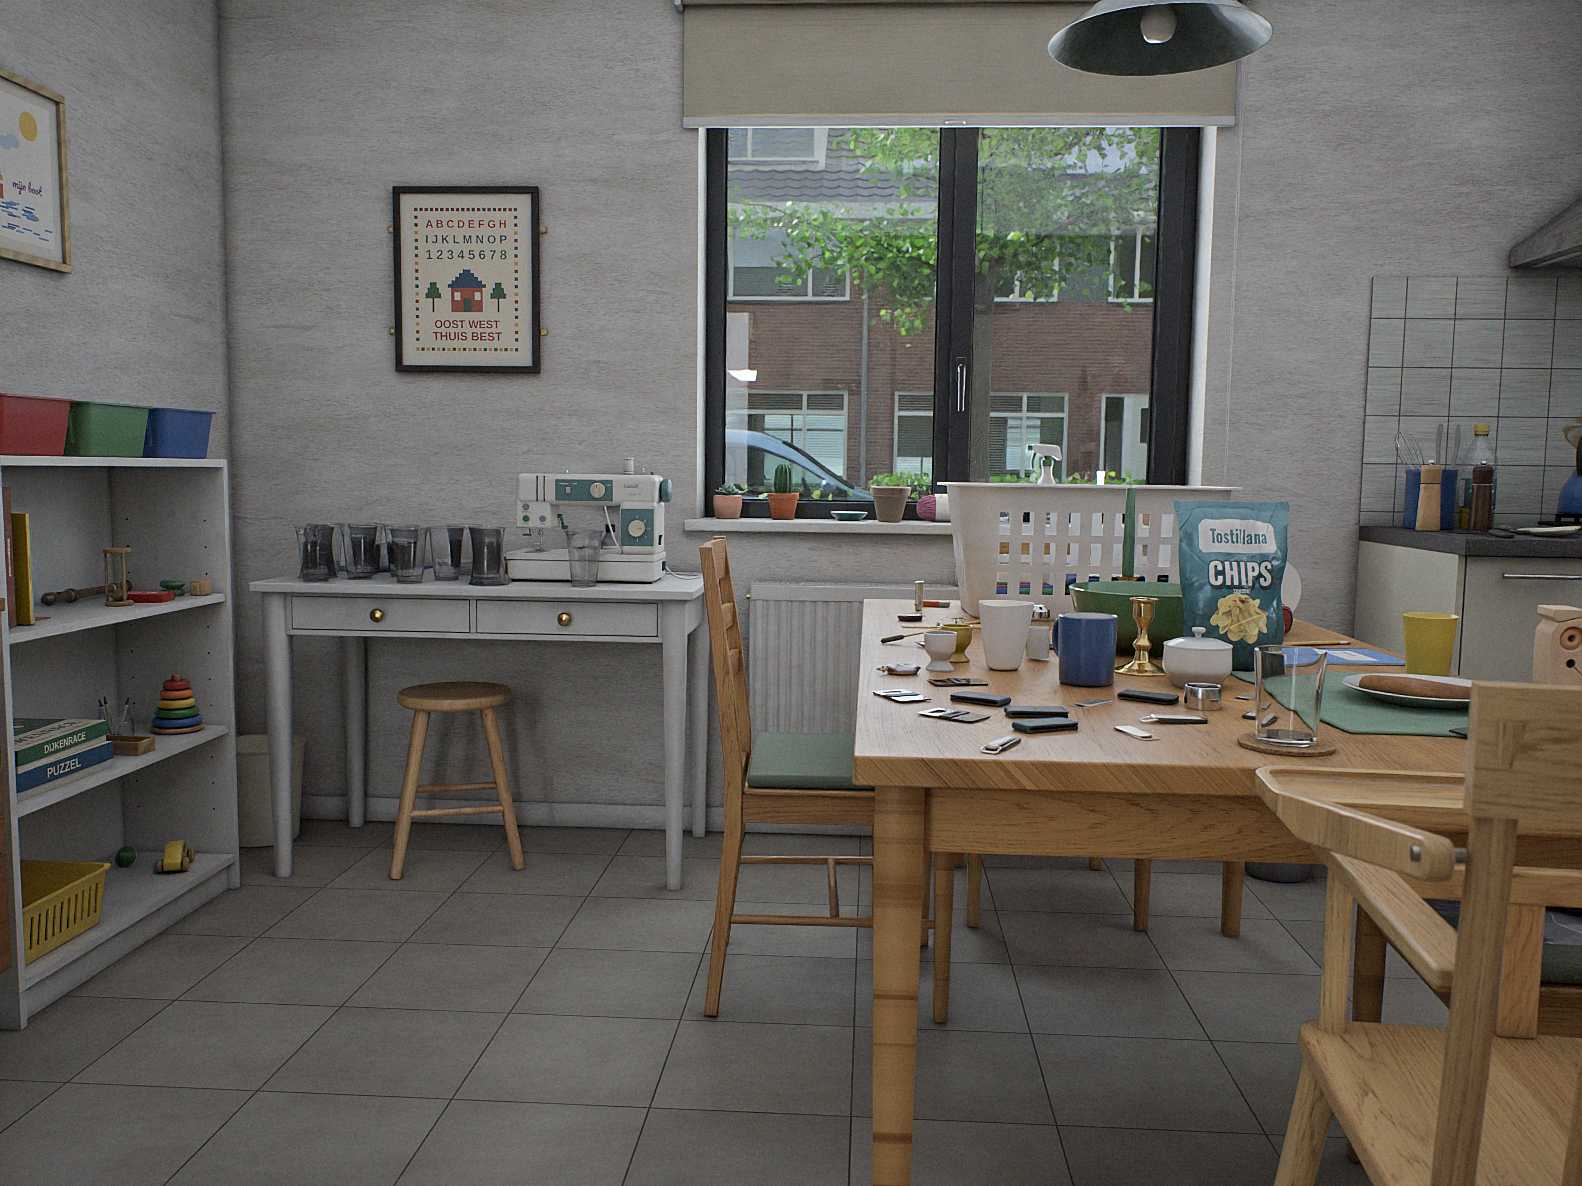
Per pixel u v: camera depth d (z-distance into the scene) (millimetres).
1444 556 2919
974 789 1327
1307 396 3409
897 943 1333
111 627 3012
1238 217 3375
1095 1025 2376
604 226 3477
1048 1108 2063
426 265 3505
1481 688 749
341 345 3552
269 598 3088
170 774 3055
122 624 3025
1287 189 3360
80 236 2901
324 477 3592
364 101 3483
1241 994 2527
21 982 2294
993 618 1835
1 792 2046
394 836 3447
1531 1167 882
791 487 3587
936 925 2352
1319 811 1004
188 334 3365
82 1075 2130
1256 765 1272
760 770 2375
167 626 3019
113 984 2502
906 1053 1346
